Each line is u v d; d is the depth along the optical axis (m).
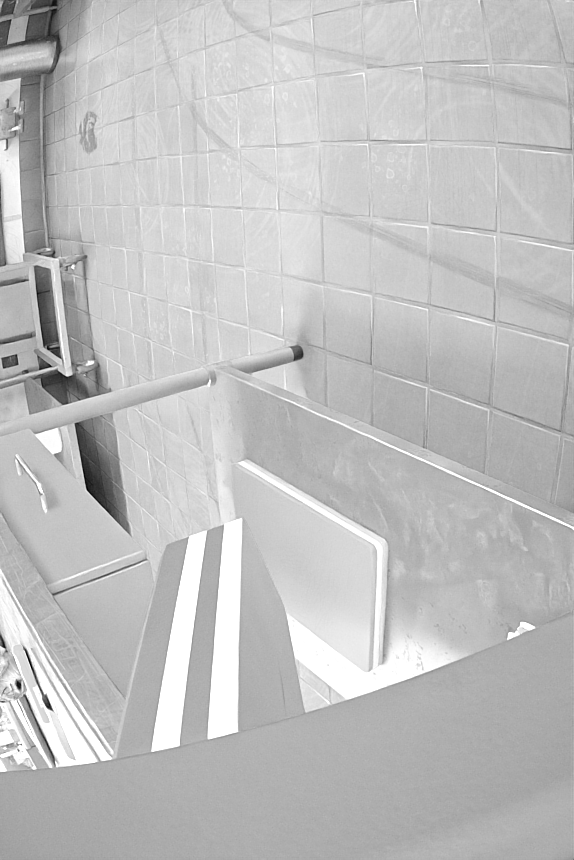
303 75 1.368
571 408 1.076
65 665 0.562
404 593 1.166
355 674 1.371
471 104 1.049
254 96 1.531
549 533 0.870
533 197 1.017
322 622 1.345
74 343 3.133
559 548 0.860
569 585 0.858
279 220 1.596
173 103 1.848
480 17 0.944
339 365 1.562
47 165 2.932
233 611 0.079
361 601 1.212
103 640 0.821
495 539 0.957
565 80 0.871
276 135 1.512
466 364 1.249
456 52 1.026
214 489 2.270
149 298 2.306
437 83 1.091
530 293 1.081
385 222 1.316
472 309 1.199
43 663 0.603
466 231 1.159
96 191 2.480
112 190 2.352
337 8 1.208
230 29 1.522
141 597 0.840
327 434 1.230
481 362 1.217
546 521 0.870
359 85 1.247
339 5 1.200
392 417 1.459
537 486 1.181
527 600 0.930
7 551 0.740
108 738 0.481
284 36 1.372
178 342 2.202
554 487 1.150
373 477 1.155
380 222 1.326
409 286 1.314
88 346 2.974
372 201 1.328
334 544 1.234
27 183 2.966
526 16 0.863
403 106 1.176
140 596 0.839
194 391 2.199
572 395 1.068
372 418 1.518
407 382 1.393
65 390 3.441
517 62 0.933
